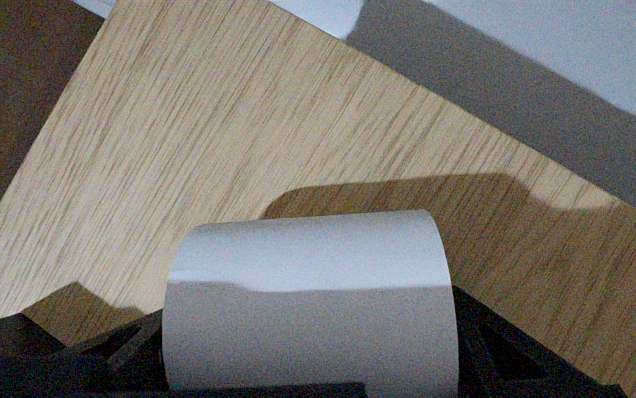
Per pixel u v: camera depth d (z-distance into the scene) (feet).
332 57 0.562
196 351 0.340
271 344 0.333
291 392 0.228
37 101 4.041
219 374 0.340
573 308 0.516
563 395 0.288
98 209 0.593
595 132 1.147
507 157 0.531
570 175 0.522
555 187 0.523
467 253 0.533
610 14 1.044
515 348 0.329
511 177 0.530
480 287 0.530
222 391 0.233
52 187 0.602
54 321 0.595
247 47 0.576
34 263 0.601
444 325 0.319
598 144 1.155
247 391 0.231
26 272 0.602
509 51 1.145
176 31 0.588
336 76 0.560
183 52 0.586
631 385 0.505
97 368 0.258
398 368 0.324
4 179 4.055
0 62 4.104
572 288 0.517
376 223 0.390
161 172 0.584
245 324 0.338
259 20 0.575
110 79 0.598
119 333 0.350
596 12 1.052
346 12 1.241
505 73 1.167
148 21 0.594
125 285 0.584
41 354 0.547
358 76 0.557
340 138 0.557
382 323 0.325
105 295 0.587
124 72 0.595
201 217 0.575
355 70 0.558
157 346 0.345
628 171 1.155
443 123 0.542
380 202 0.548
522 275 0.524
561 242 0.520
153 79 0.590
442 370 0.320
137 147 0.589
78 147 0.600
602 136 1.145
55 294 0.596
